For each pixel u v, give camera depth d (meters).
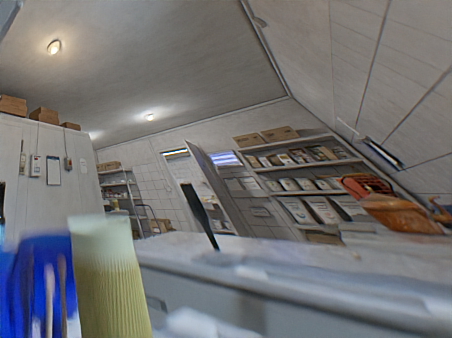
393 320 0.318
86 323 0.165
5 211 1.581
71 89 2.787
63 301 0.189
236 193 3.155
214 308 0.483
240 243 0.736
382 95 1.052
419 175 1.497
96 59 2.205
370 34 0.783
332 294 0.341
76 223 0.250
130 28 1.817
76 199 2.131
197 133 4.008
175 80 2.648
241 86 2.844
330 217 2.263
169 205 3.936
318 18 0.982
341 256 0.552
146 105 3.338
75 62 2.243
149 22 1.761
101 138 5.072
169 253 0.633
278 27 1.452
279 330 0.400
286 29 1.371
